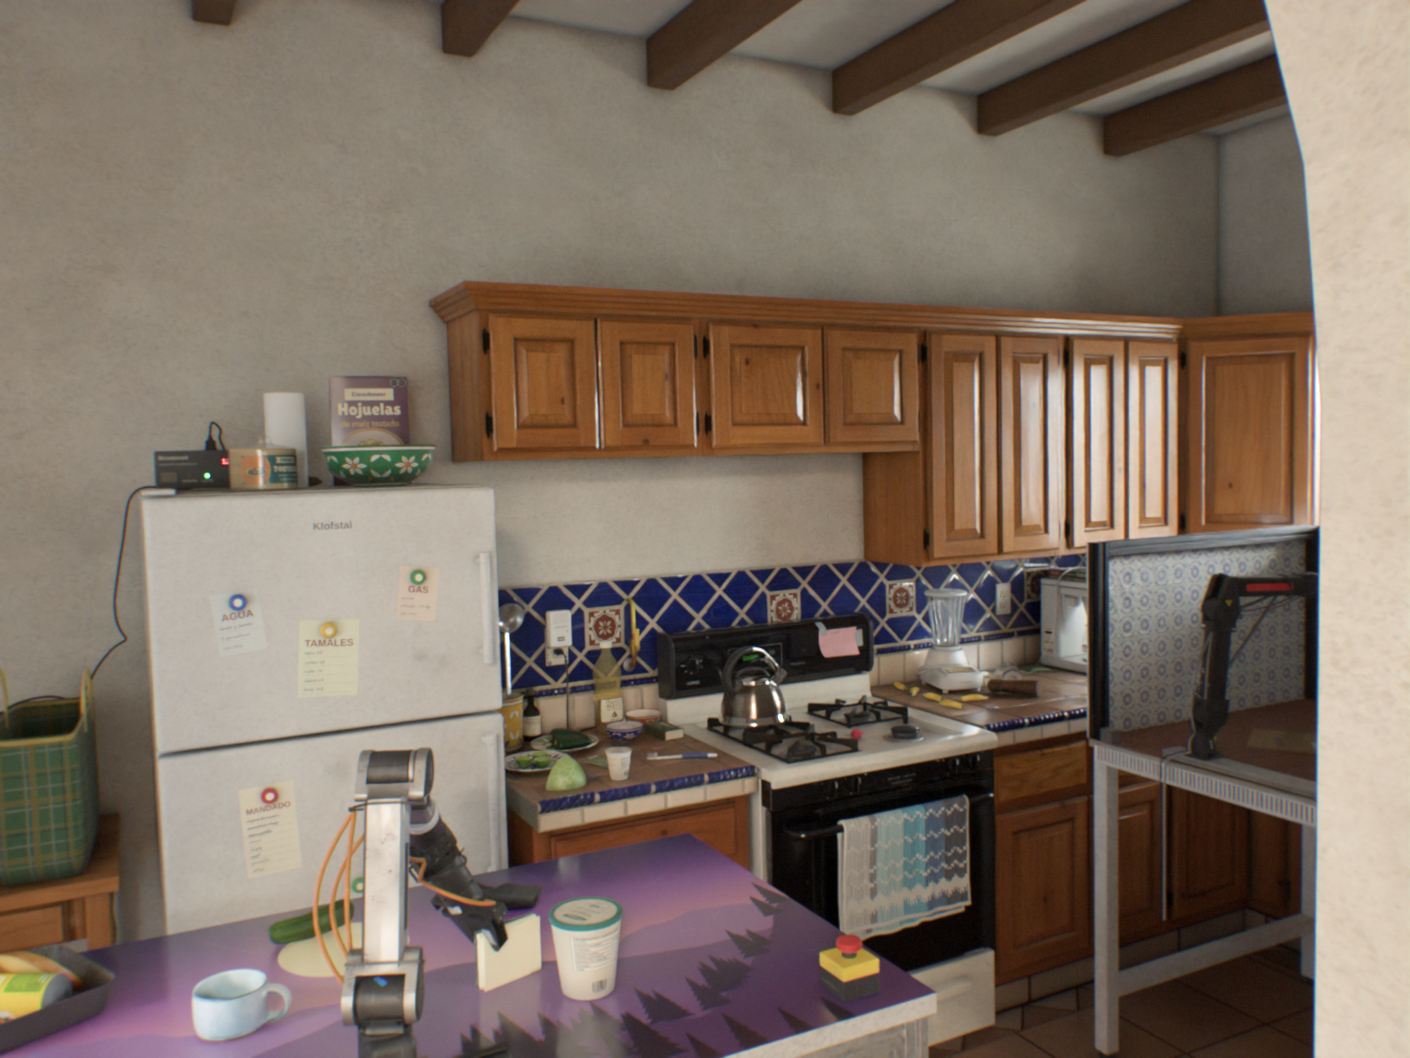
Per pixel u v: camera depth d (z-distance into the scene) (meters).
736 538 3.596
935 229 3.915
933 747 3.106
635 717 3.307
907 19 3.269
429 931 2.017
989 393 3.632
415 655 2.400
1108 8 3.225
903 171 3.839
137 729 2.810
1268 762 2.834
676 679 3.388
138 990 1.815
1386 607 0.775
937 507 3.553
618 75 3.335
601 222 3.331
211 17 2.772
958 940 3.193
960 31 3.123
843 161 3.723
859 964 1.726
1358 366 0.780
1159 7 3.227
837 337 3.345
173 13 2.776
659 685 3.442
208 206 2.832
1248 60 3.689
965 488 3.604
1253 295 4.475
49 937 2.295
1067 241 4.209
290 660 2.280
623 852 2.401
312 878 2.320
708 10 3.014
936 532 3.555
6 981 1.697
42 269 2.670
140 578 2.798
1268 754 2.908
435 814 1.640
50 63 2.659
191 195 2.813
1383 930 0.789
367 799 1.450
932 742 3.122
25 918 2.273
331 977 1.844
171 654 2.177
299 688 2.291
